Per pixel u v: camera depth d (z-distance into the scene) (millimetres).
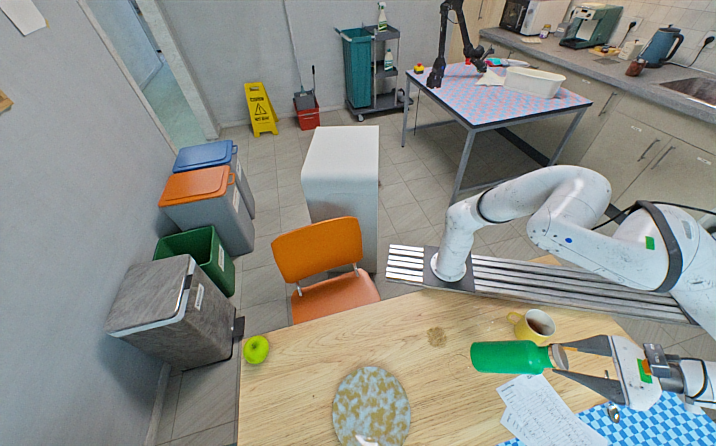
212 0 2652
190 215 1655
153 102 4253
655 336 1504
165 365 1465
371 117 3539
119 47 4291
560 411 703
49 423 876
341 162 1315
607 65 1971
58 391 924
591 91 1991
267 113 3195
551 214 457
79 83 1324
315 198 1349
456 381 763
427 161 2783
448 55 3607
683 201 1628
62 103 1200
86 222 1186
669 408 698
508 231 2082
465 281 931
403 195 2432
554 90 1852
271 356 833
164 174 1914
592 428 677
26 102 1039
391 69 3146
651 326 1542
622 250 386
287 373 798
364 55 2913
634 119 1775
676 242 365
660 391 474
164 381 1429
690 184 1581
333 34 3119
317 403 742
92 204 1239
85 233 1168
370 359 814
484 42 2921
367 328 879
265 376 795
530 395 731
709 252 379
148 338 1165
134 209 1516
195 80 2996
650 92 1635
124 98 1653
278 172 2770
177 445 1268
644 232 390
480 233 2080
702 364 439
